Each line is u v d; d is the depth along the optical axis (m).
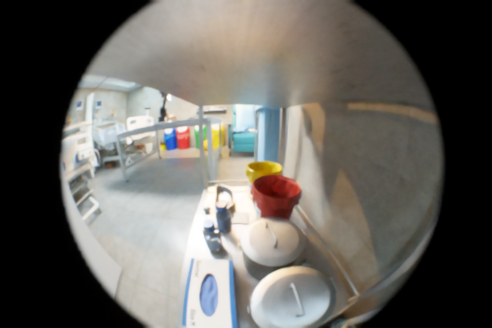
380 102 0.166
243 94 0.367
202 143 0.648
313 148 0.549
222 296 0.154
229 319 0.095
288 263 0.202
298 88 0.252
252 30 0.065
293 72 0.164
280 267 0.210
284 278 0.162
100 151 1.434
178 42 0.063
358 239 0.243
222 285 0.183
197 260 0.241
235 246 0.373
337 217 0.371
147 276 0.262
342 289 0.151
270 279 0.165
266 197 0.373
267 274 0.224
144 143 3.035
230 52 0.109
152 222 0.656
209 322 0.077
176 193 1.088
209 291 0.163
